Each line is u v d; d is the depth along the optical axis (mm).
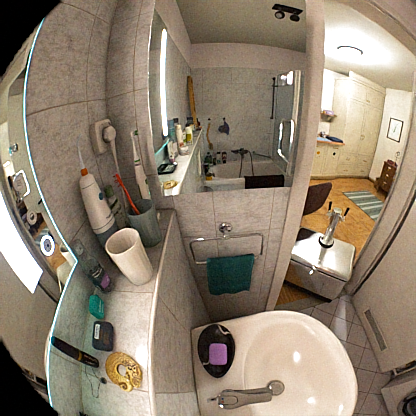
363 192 3247
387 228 981
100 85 255
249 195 567
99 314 202
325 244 1369
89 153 277
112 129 309
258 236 676
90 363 112
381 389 511
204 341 443
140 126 378
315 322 503
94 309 194
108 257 339
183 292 503
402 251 820
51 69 74
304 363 436
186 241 623
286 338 507
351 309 1256
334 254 1298
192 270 719
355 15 603
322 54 332
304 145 488
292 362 452
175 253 489
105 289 251
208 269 645
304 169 534
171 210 527
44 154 135
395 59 1082
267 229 667
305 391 345
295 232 683
